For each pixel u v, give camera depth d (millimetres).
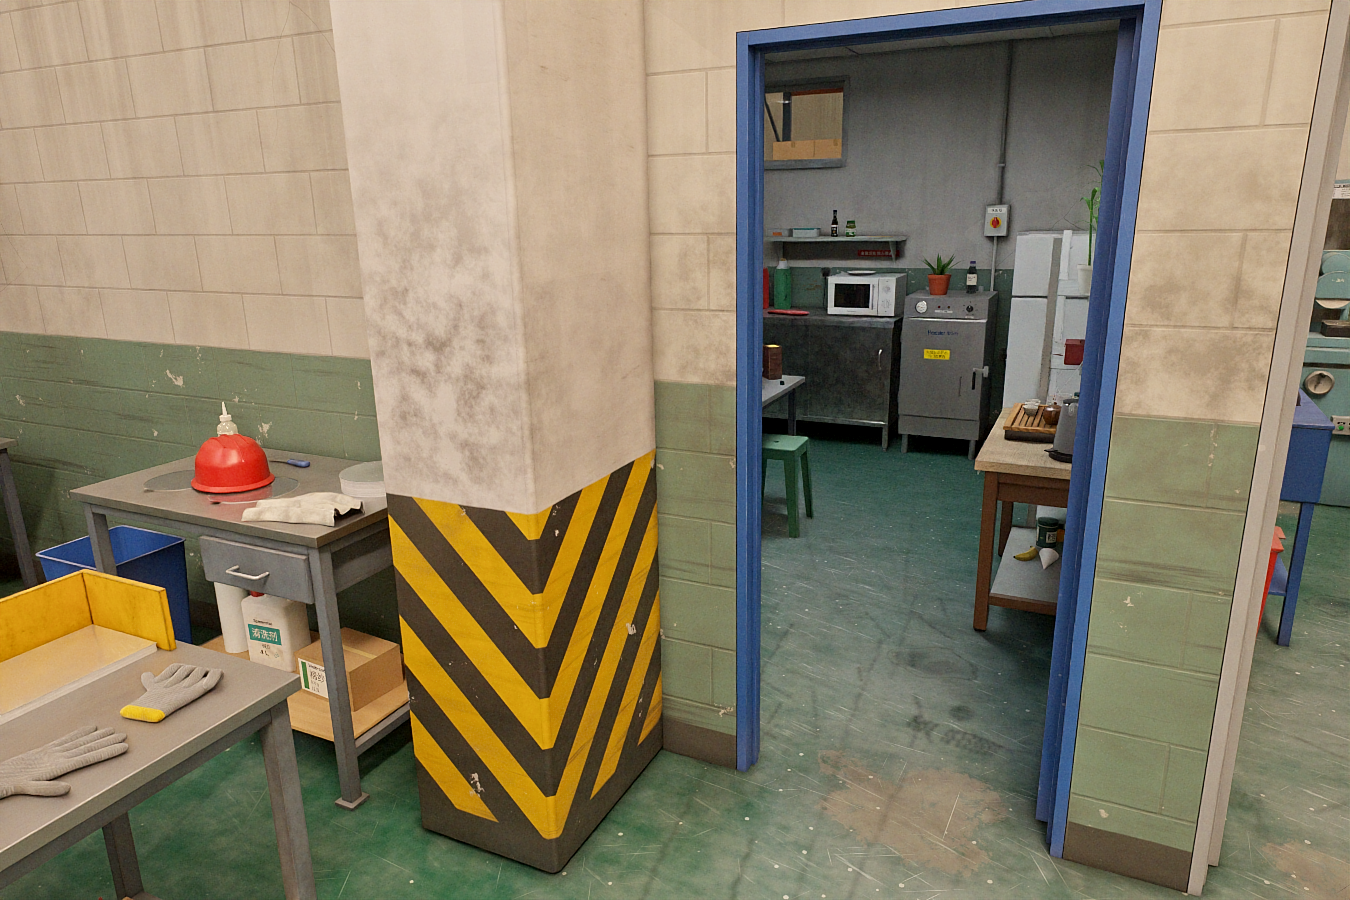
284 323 3103
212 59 2940
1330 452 4847
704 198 2320
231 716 1534
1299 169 1770
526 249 1913
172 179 3164
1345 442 4807
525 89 1855
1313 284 1908
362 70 1935
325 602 2432
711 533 2565
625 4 2180
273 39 2809
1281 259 1818
